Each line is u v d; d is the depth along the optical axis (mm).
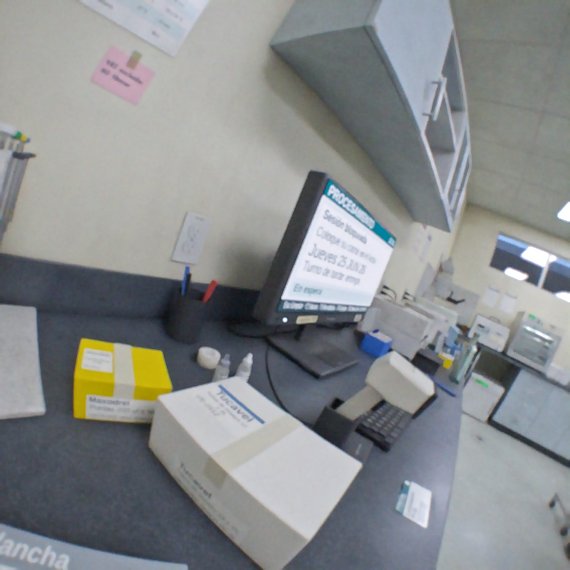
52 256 383
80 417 240
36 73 249
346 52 463
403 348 1023
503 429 2490
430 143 1117
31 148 292
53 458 176
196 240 615
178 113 461
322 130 781
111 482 190
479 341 2855
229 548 175
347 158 931
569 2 576
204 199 594
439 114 861
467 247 3649
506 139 1794
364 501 283
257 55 516
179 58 404
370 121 740
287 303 569
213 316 726
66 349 336
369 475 339
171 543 159
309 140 759
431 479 352
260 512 170
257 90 564
